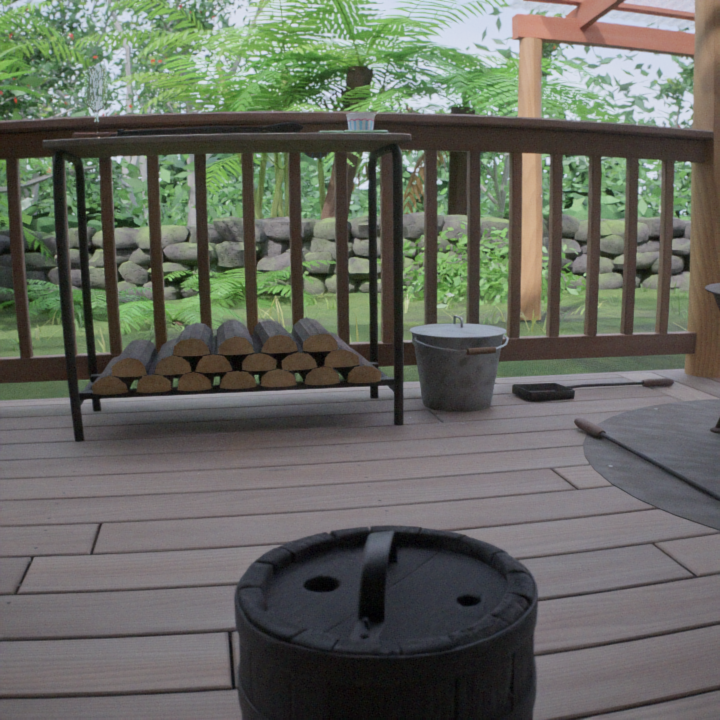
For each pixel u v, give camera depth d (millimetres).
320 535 700
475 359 2107
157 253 2202
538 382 2533
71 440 1899
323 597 606
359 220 6415
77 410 1869
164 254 6355
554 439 1883
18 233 2112
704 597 1056
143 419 2104
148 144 1768
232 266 6389
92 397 1912
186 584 1136
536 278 4139
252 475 1642
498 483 1577
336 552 691
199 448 1836
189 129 1784
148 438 1929
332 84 7166
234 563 1212
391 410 2188
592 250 2439
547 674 886
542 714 805
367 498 1503
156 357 2137
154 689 857
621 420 2033
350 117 2058
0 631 970
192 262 6334
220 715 810
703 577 1121
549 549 1250
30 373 2215
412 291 6024
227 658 934
